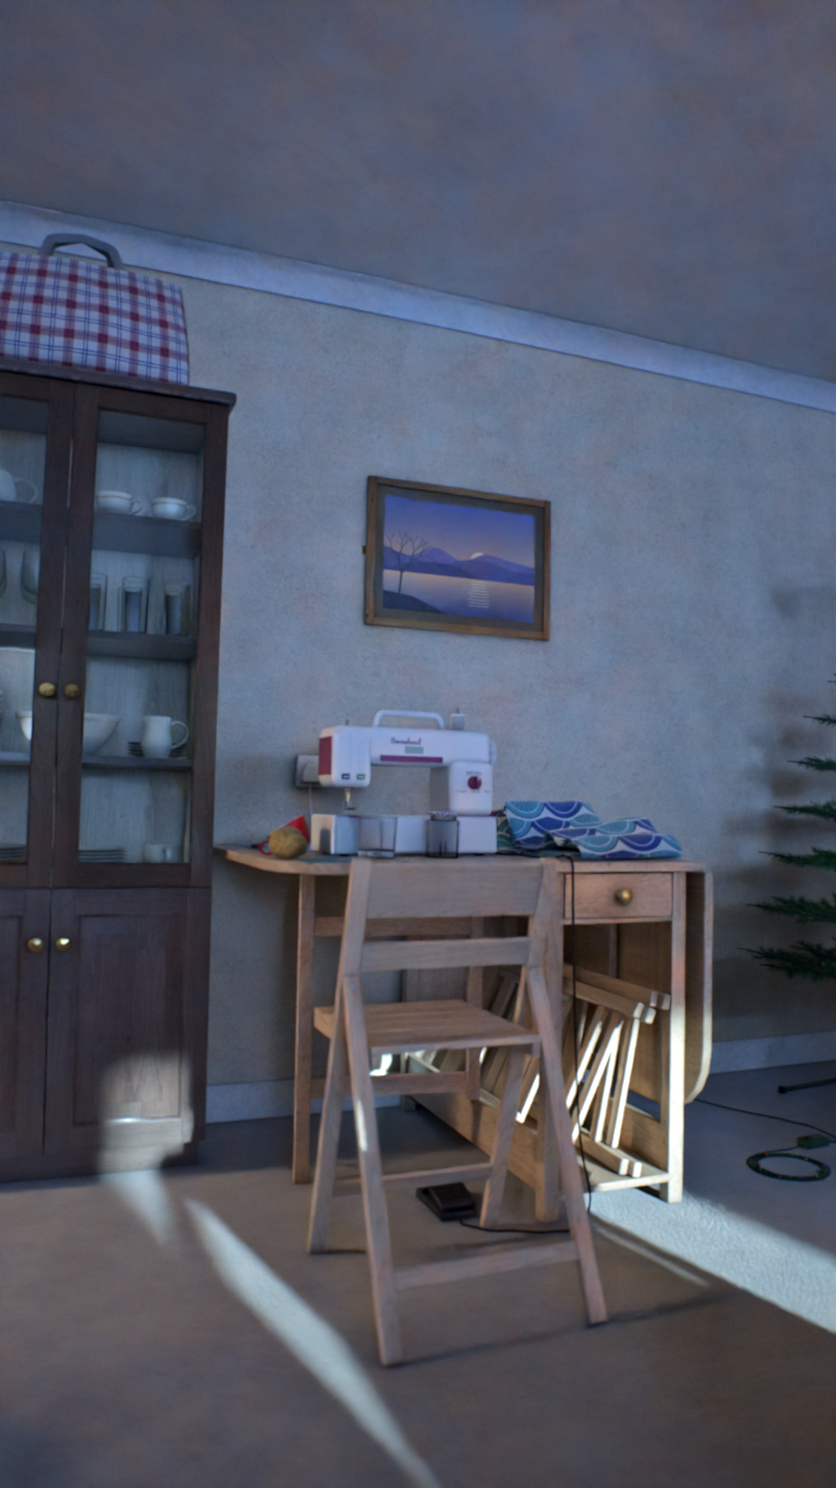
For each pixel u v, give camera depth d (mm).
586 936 2660
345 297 2941
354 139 2292
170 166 2399
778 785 3448
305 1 1877
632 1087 2430
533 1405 1411
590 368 3257
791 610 3511
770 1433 1343
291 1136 2575
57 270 2344
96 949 2246
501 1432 1346
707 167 2360
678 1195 2178
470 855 2294
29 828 2206
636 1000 2249
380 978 2882
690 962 2244
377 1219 1593
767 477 3505
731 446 3453
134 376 2386
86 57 2028
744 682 3417
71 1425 1332
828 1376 1485
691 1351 1560
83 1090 2222
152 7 1892
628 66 2033
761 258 2755
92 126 2249
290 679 2831
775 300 2985
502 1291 1758
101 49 2005
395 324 3009
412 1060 2790
